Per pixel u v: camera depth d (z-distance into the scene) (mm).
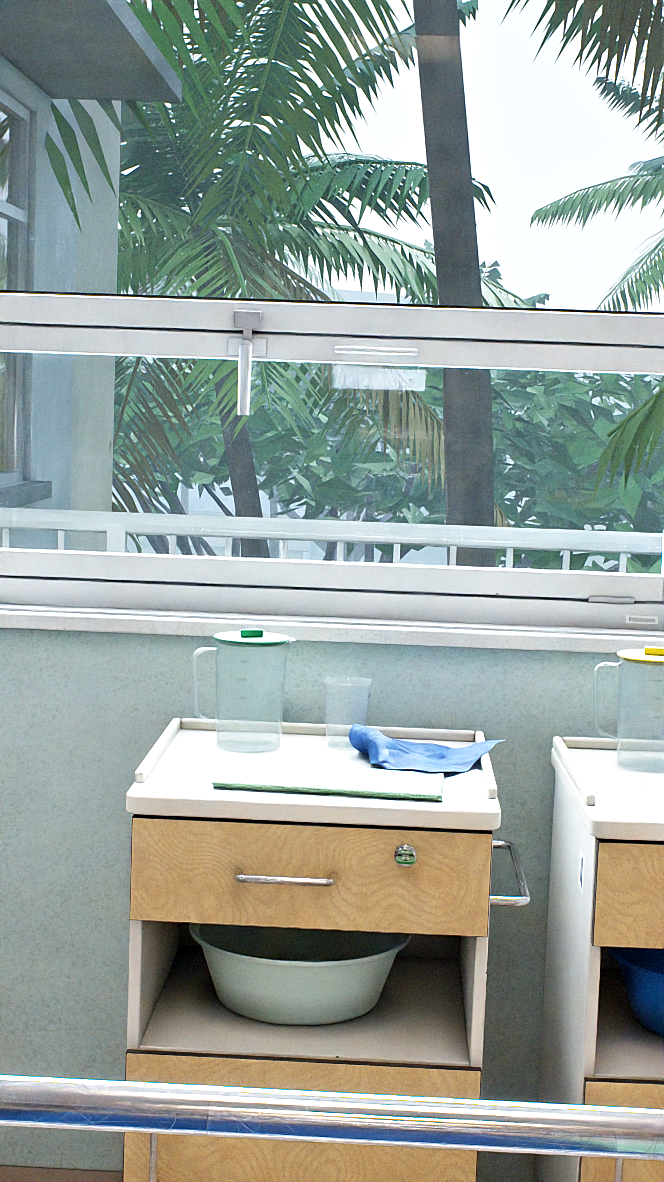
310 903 2257
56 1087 918
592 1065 2265
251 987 2383
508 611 2786
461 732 2679
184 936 2729
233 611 2805
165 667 2769
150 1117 911
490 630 2740
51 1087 918
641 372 2740
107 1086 920
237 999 2410
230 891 2260
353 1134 908
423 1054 2311
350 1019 2431
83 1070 2844
